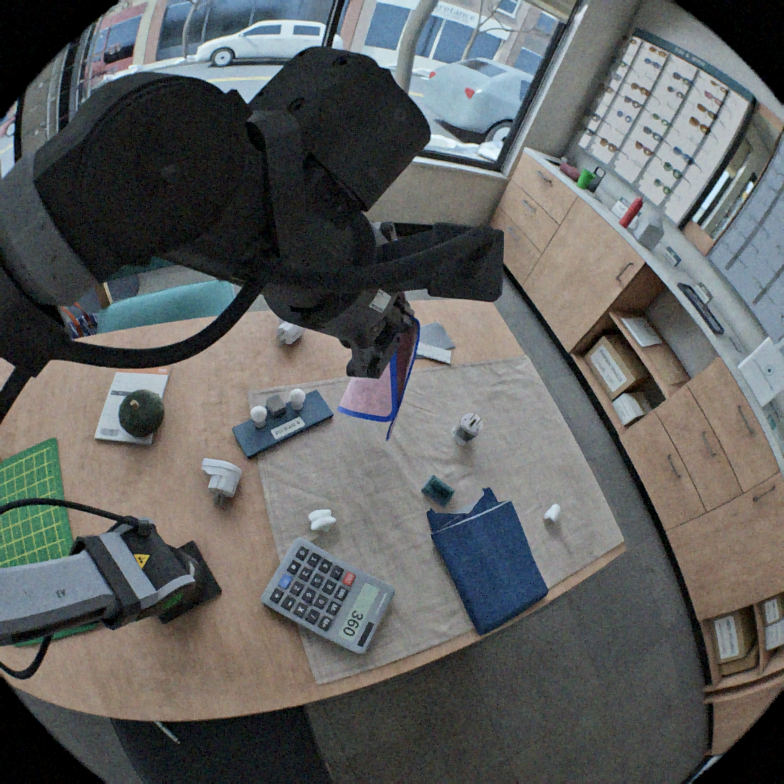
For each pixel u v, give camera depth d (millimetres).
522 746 848
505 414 659
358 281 96
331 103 99
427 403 626
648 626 1205
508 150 1966
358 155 122
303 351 621
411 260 99
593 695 994
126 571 233
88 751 372
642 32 938
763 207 892
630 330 1577
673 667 1088
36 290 60
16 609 110
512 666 1034
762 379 948
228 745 414
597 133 1617
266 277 108
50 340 73
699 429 1230
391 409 383
